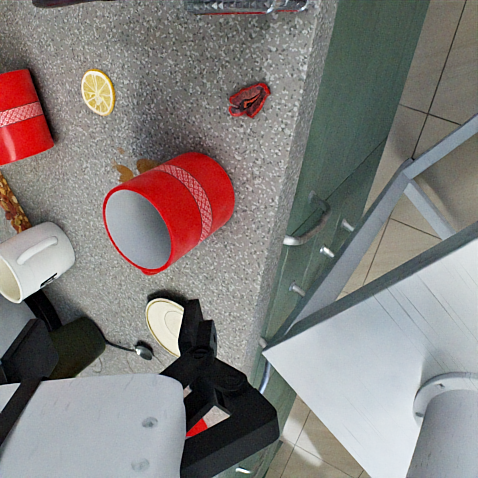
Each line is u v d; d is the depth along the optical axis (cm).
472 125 94.8
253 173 38.9
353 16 48.4
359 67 58.9
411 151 118.3
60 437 14.4
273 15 31.5
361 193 102.9
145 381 17.1
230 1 26.4
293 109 34.2
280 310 76.9
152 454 13.7
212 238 45.2
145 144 44.3
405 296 43.2
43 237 57.4
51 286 69.5
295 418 197.7
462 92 104.5
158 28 37.2
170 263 35.7
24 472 13.0
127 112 43.6
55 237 55.5
